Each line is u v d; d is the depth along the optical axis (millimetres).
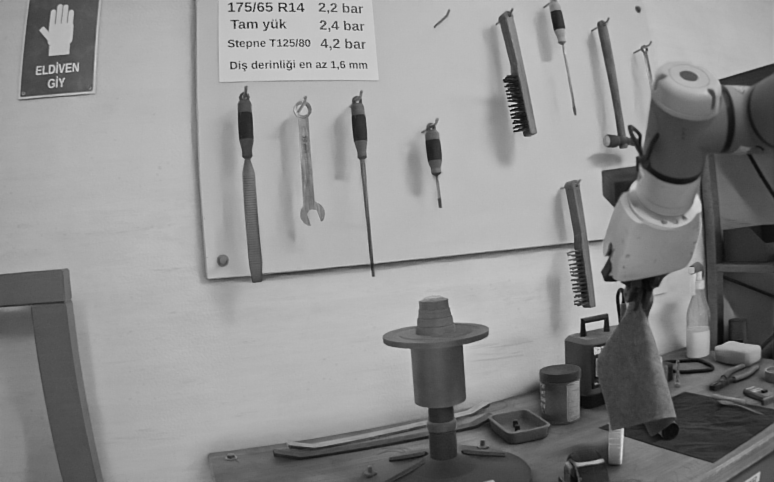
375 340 1060
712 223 1353
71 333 771
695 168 453
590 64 1241
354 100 994
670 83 413
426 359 736
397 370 1073
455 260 1120
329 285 1032
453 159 1106
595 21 1255
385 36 1063
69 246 873
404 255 1066
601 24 1203
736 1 1527
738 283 1434
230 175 959
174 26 939
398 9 1074
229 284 970
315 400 1017
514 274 1167
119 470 886
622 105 1272
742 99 412
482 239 1124
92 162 889
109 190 899
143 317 916
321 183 1014
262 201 977
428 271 1100
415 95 1081
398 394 1073
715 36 1461
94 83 886
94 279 887
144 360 913
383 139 1057
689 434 786
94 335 884
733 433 745
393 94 1066
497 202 1138
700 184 1393
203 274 954
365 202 990
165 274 931
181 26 944
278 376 995
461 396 744
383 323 1066
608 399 663
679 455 721
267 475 835
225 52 955
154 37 927
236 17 962
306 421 1010
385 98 1060
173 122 940
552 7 1153
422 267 1095
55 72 860
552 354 1199
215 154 950
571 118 1213
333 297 1034
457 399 738
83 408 772
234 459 904
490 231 1131
